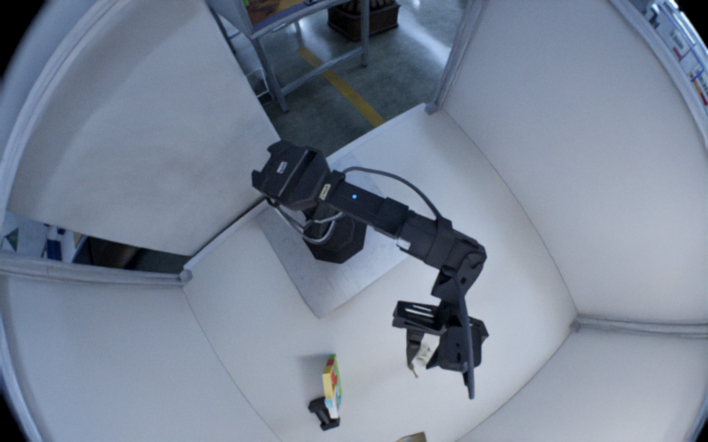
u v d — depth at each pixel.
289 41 1.890
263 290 0.795
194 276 0.803
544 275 0.790
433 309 0.360
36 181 0.133
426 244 0.284
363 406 0.724
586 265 0.625
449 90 0.782
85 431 0.120
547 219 0.732
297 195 0.357
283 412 0.718
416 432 0.700
